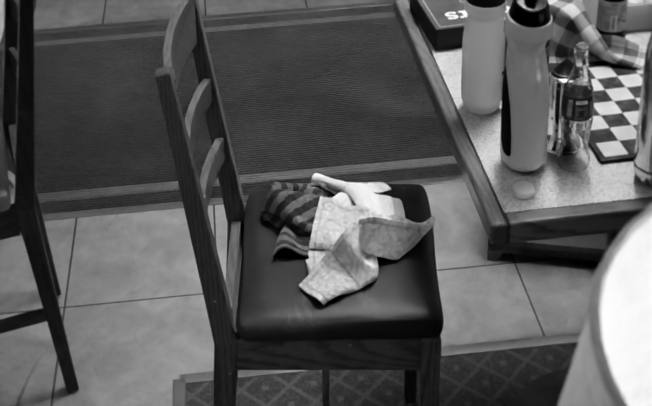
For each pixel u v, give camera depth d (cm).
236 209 230.5
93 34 420.9
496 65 188.5
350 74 387.3
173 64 194.7
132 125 363.5
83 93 382.7
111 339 276.8
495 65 188.4
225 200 229.6
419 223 218.1
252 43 409.9
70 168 343.2
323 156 343.7
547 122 174.8
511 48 170.5
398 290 202.0
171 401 258.1
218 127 222.8
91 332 279.2
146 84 386.5
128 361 269.9
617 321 50.3
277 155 345.2
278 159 343.2
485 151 183.4
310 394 258.4
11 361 271.4
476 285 289.2
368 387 259.6
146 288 293.0
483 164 180.1
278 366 203.1
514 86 171.3
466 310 281.1
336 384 260.8
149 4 441.7
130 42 414.1
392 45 404.5
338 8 431.7
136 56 404.5
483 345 269.7
